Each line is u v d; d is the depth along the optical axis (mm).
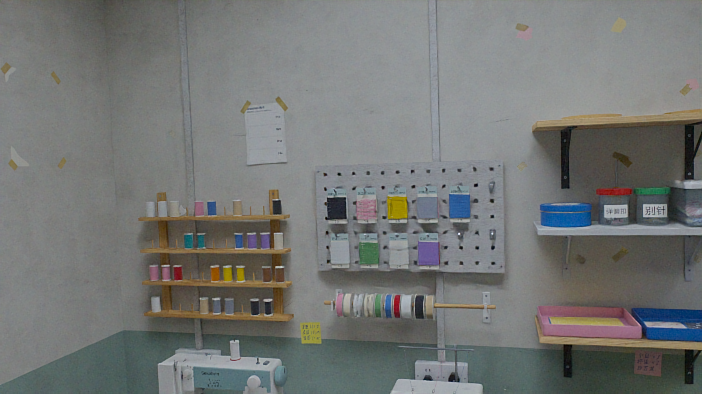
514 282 1810
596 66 1708
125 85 2114
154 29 2069
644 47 1672
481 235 1794
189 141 2048
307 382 2012
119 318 2166
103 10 2111
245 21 1979
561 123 1518
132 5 2085
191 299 2106
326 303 1887
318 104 1933
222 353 2088
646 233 1503
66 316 1904
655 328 1505
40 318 1797
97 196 2061
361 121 1900
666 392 1720
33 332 1769
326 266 1931
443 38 1815
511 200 1796
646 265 1711
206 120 2041
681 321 1657
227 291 2066
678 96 1659
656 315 1693
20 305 1723
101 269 2074
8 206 1688
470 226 1801
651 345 1500
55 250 1862
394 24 1851
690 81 1647
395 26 1850
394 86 1864
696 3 1631
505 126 1785
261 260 2024
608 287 1741
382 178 1862
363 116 1897
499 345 1836
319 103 1932
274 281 1987
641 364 1732
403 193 1822
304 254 1982
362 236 1865
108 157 2123
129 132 2124
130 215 2147
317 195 1922
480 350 1852
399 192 1825
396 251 1840
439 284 1857
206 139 2046
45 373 1812
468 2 1788
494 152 1799
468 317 1854
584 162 1735
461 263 1848
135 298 2166
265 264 2022
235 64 1999
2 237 1666
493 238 1784
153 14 2066
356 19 1881
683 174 1669
